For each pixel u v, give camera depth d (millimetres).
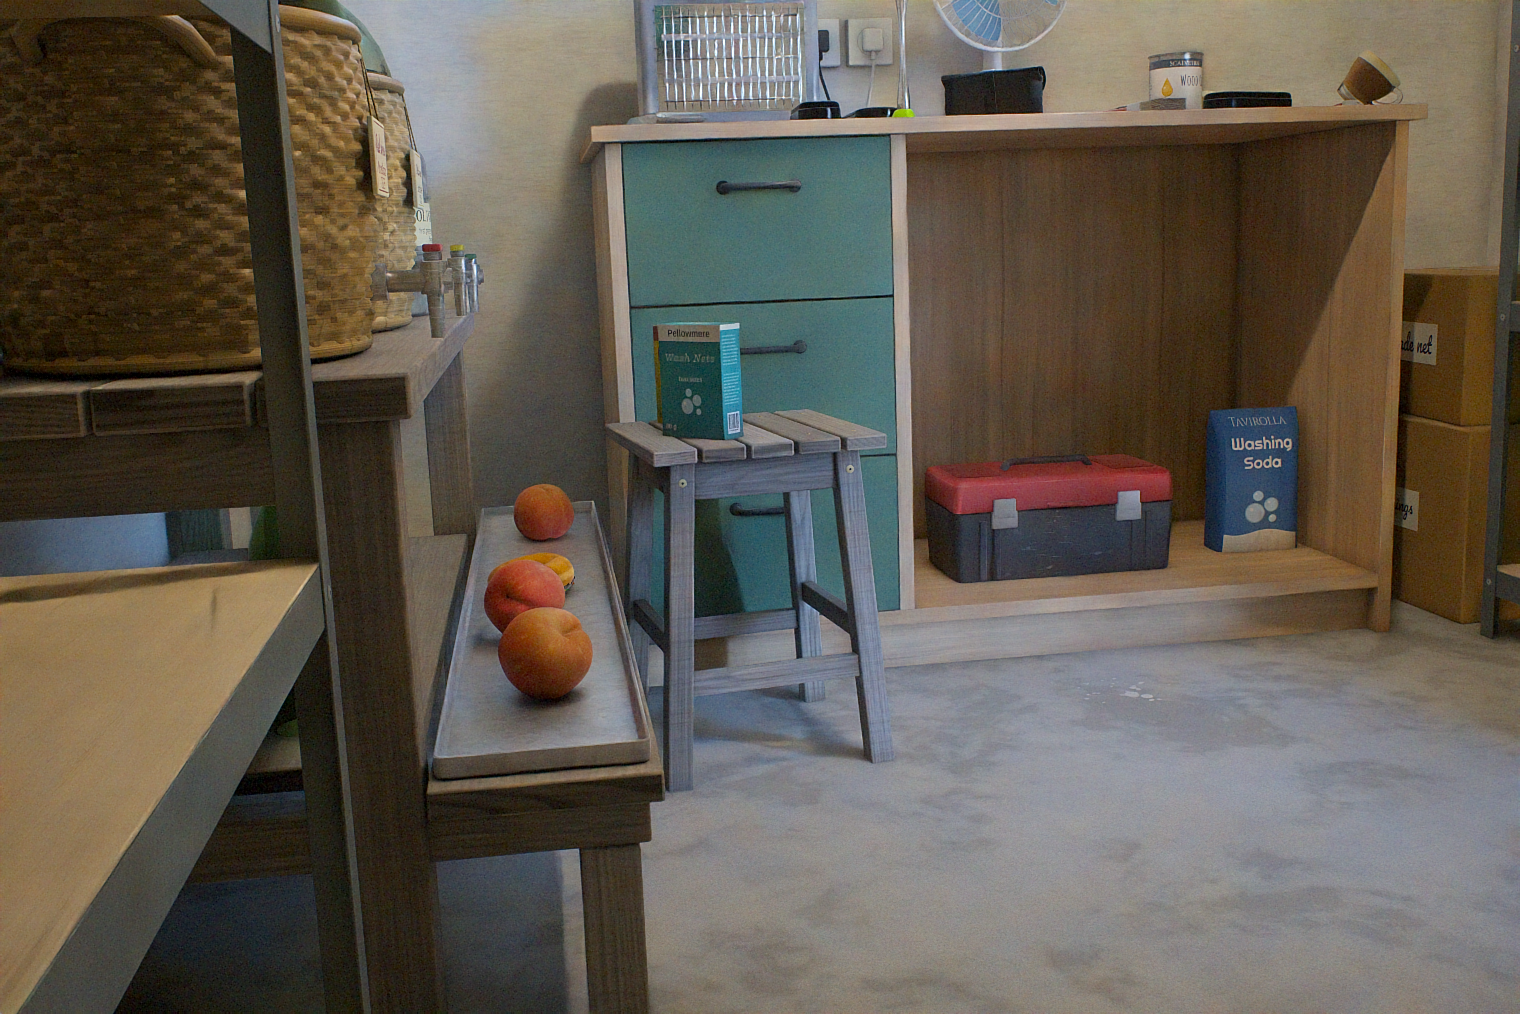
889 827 1748
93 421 1034
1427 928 1447
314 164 1134
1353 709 2100
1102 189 2823
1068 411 2890
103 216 1062
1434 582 2571
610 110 2674
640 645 2129
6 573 1479
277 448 995
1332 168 2524
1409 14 2864
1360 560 2516
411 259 1644
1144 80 2809
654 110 2392
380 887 1154
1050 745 2003
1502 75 2892
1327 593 2487
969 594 2432
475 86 2632
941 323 2822
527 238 2691
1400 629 2494
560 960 1453
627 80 2669
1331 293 2553
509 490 2766
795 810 1811
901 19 2262
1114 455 2694
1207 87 2829
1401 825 1694
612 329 2261
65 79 1043
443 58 2616
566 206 2691
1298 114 2283
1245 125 2322
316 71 1135
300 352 958
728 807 1829
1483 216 2959
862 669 1944
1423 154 2917
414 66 2611
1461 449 2474
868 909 1537
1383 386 2413
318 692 1028
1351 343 2500
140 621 845
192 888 1652
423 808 1150
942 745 2020
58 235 1066
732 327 1871
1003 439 2881
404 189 1599
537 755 1144
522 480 2766
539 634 1283
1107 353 2882
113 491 1082
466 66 2624
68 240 1066
